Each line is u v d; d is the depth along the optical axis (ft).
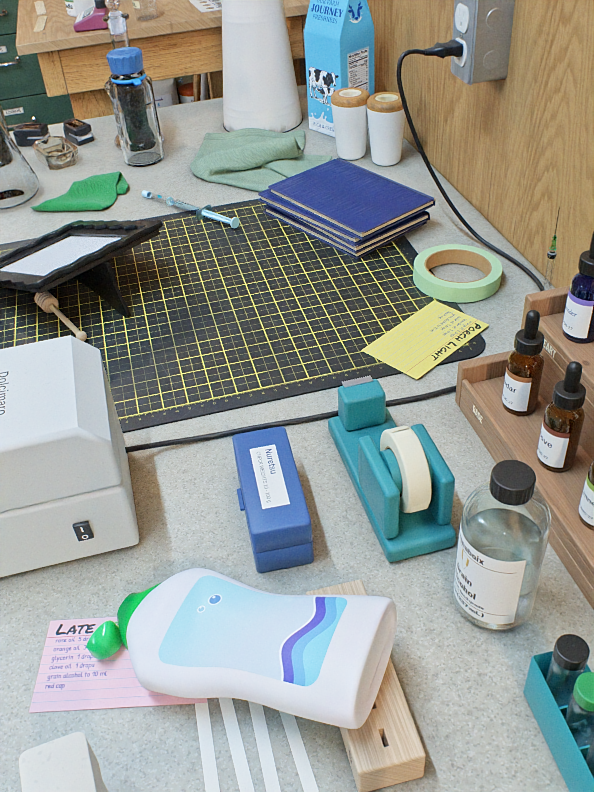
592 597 1.914
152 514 2.262
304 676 1.592
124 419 2.580
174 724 1.768
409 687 1.801
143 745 1.734
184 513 2.257
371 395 2.326
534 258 3.162
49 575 2.115
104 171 4.152
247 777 1.664
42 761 1.441
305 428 2.503
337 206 3.342
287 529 1.984
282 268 3.252
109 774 1.688
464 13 2.930
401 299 3.020
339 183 3.513
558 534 2.024
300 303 3.042
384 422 2.414
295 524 1.985
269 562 2.052
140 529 2.221
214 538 2.179
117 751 1.727
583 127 2.636
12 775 1.698
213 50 4.900
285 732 1.737
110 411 2.126
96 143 4.463
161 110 4.807
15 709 1.818
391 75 4.257
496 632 1.896
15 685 1.866
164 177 4.042
